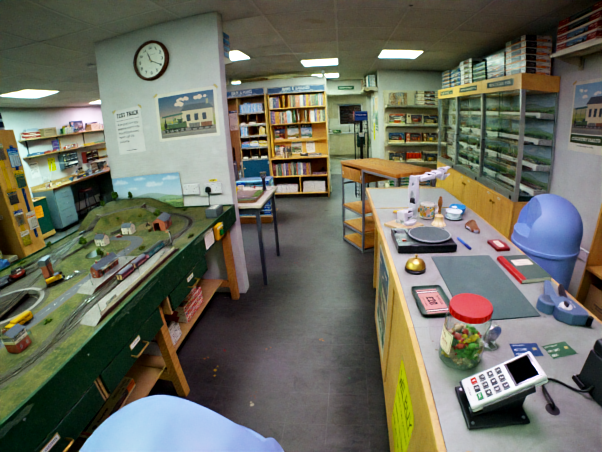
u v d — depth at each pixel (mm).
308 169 5893
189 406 496
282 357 2024
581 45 1657
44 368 795
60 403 766
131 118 2377
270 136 5955
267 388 1763
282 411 1593
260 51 3652
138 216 2320
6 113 4141
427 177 1614
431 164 6023
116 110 2363
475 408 522
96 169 5979
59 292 1260
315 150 6090
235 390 1747
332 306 2574
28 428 665
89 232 2118
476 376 578
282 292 2827
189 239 1862
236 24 2434
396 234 1442
